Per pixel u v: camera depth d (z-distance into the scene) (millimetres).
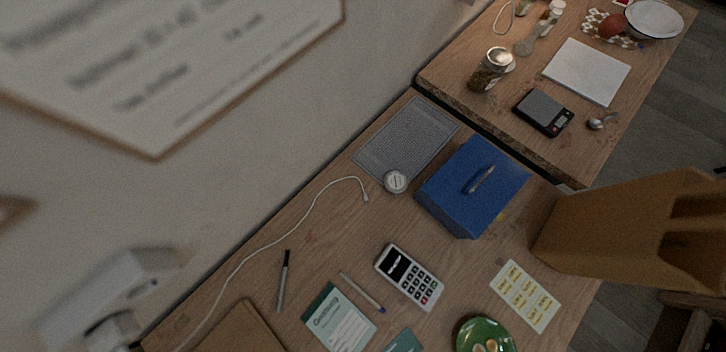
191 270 457
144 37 159
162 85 188
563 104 597
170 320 480
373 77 486
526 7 682
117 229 259
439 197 471
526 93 612
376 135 620
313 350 455
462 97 613
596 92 598
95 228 238
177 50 179
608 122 575
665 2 720
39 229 198
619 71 620
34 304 244
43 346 295
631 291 1221
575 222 447
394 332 462
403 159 593
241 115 283
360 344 452
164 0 154
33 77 134
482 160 498
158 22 160
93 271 274
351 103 491
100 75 156
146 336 471
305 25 255
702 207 352
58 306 266
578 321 461
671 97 1645
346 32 325
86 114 164
